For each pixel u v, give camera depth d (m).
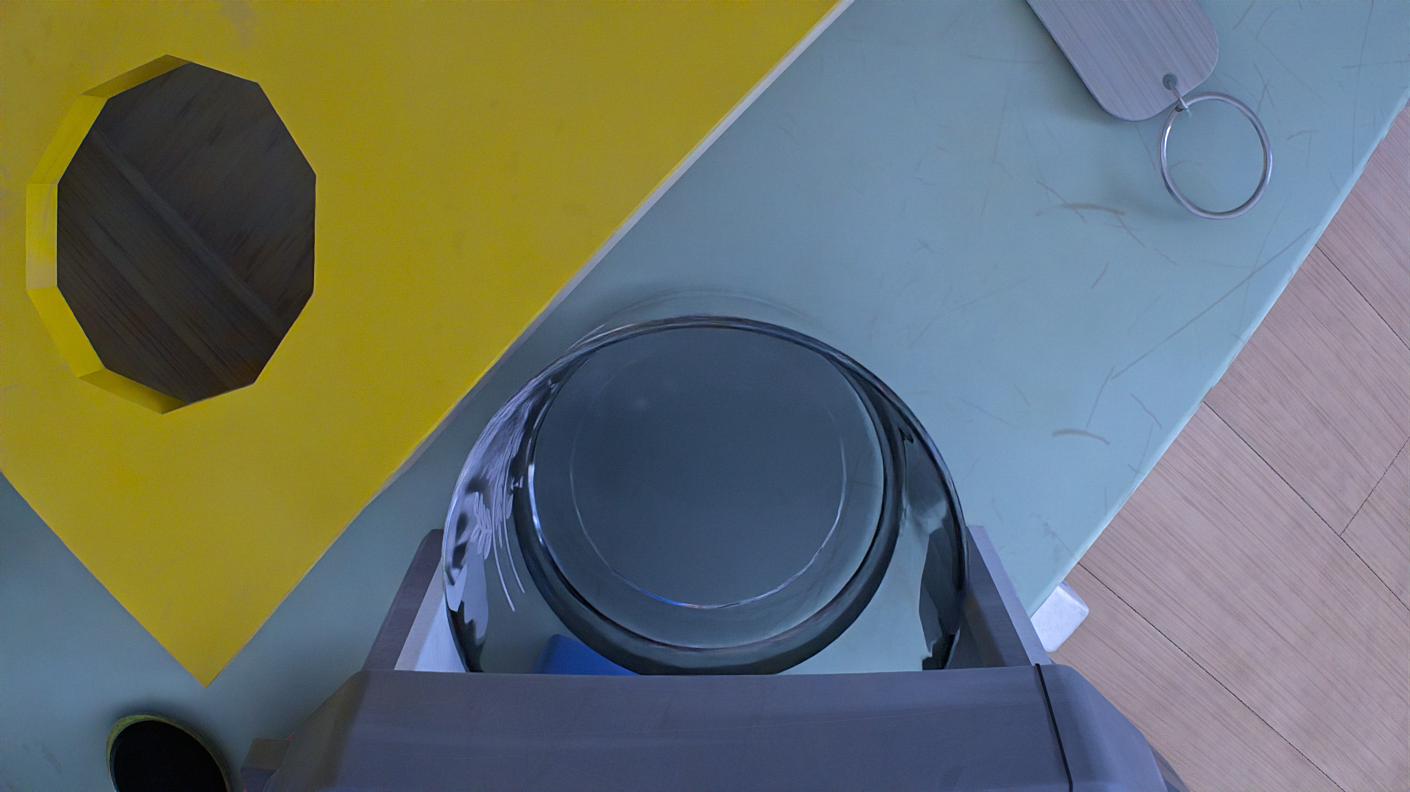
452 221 0.144
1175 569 1.042
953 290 0.258
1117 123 0.251
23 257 0.146
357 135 0.143
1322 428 1.017
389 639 0.167
